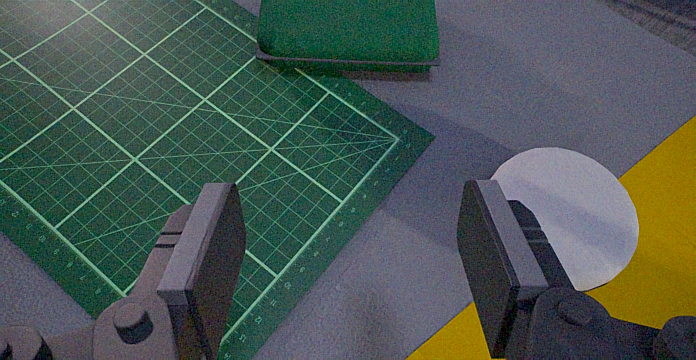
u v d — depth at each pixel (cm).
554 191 21.1
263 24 24.5
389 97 26.4
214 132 24.6
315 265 21.7
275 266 21.6
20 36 26.6
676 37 131.4
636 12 135.1
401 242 22.6
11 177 22.8
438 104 26.4
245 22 28.0
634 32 29.6
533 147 25.4
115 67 26.0
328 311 21.0
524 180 21.3
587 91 27.3
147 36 27.1
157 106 25.1
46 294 20.7
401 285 21.7
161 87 25.6
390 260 22.2
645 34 29.5
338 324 20.8
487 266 9.6
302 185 23.5
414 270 22.1
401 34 24.7
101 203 22.5
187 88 25.7
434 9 26.1
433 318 21.1
